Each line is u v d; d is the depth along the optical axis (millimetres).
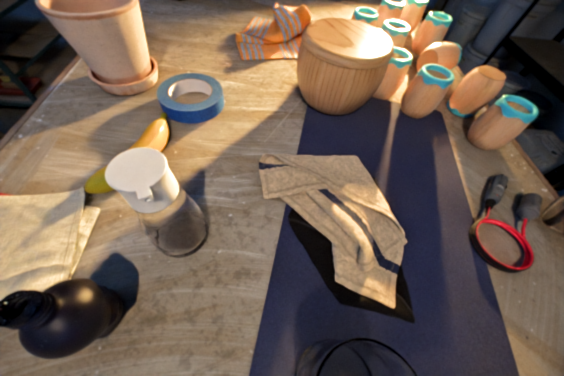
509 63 2020
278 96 476
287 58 557
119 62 385
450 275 299
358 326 258
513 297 293
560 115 1658
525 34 1720
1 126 1543
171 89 424
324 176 339
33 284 244
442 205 358
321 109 432
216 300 262
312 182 336
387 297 266
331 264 291
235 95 465
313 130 425
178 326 246
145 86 437
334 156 368
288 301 266
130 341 235
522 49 1532
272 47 576
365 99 408
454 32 2103
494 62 1875
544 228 355
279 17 582
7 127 1543
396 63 431
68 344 172
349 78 362
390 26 541
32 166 336
